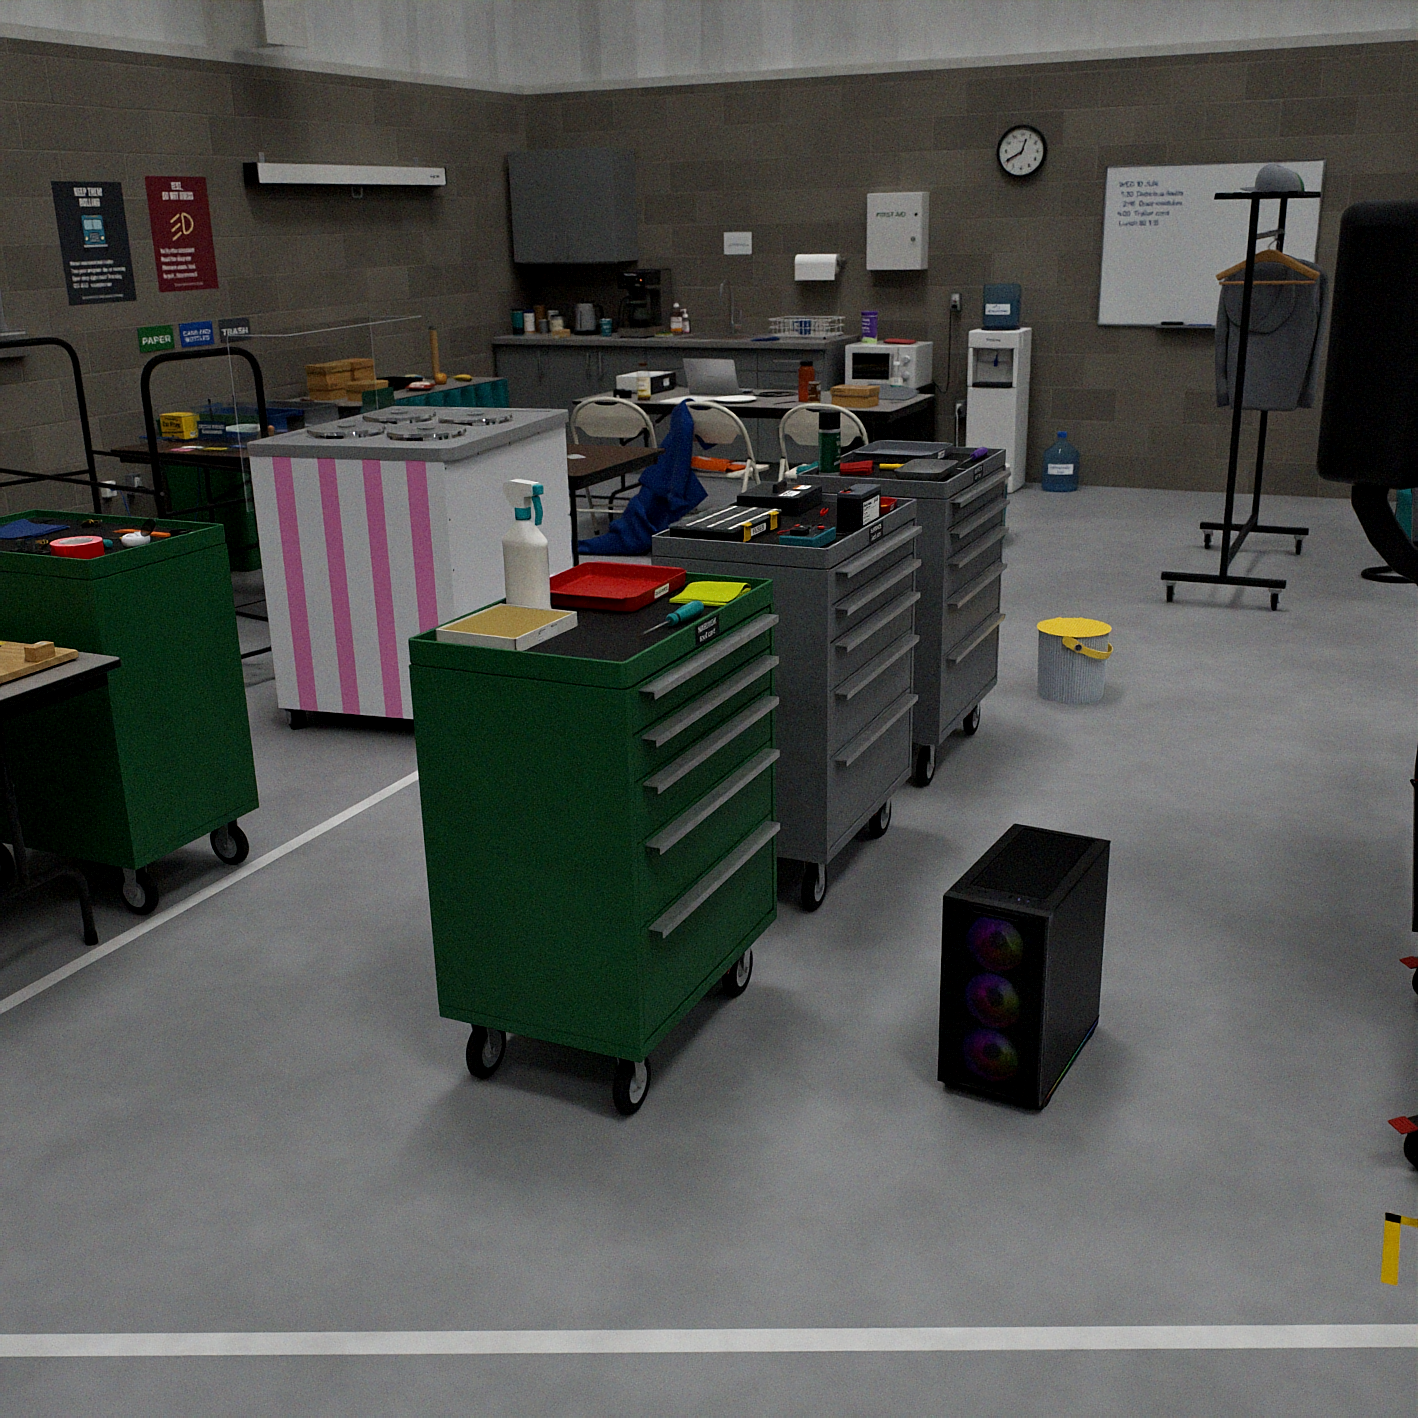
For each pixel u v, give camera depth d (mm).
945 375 9821
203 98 7826
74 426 7316
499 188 10343
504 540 3011
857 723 3843
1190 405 9242
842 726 3740
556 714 2732
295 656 5229
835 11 9576
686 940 3023
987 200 9388
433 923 3006
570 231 10272
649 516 7864
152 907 3899
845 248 9851
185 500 7786
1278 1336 2378
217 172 7973
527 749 2782
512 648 2784
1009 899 2894
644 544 7864
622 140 10275
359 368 8745
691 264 10329
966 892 2928
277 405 8414
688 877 2997
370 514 4969
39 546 3723
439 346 9926
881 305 9862
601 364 10179
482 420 5367
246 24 7880
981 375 9378
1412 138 8344
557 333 10236
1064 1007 3014
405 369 9625
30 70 6866
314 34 8676
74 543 3717
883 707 4025
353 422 5338
